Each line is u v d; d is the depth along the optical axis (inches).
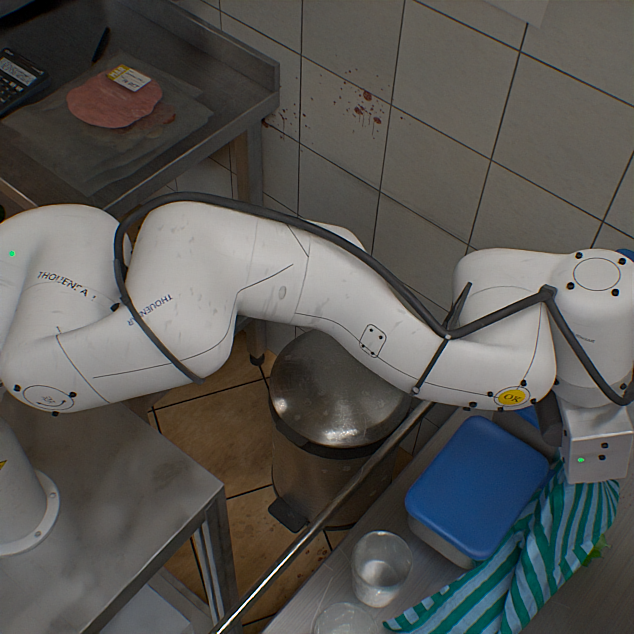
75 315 24.56
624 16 39.91
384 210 61.49
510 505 38.40
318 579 38.78
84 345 22.76
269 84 60.48
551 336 25.60
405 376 24.50
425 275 63.01
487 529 37.63
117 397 24.56
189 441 82.61
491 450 40.12
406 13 48.72
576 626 37.92
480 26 45.80
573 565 37.54
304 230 24.63
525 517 39.59
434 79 50.39
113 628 61.71
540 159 48.71
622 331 25.47
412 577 39.02
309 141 62.44
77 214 26.67
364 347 24.69
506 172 51.11
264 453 82.12
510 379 24.24
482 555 36.80
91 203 53.13
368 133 57.43
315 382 66.11
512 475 39.35
